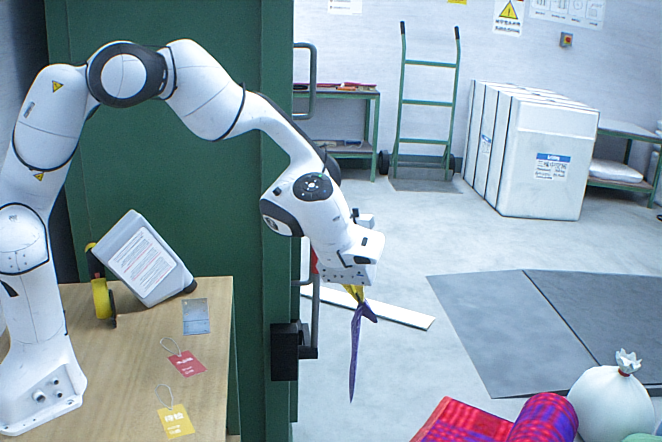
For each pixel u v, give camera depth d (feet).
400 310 10.031
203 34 4.164
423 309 10.241
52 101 2.623
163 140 4.677
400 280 11.142
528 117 12.801
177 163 4.812
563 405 6.925
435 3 14.415
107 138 4.614
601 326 9.615
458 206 14.908
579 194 14.040
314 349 5.780
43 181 2.845
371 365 8.809
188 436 3.398
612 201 16.598
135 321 4.444
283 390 6.229
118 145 4.662
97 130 4.561
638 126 16.346
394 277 11.240
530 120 12.847
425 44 15.170
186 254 5.337
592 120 12.823
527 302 10.259
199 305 4.370
